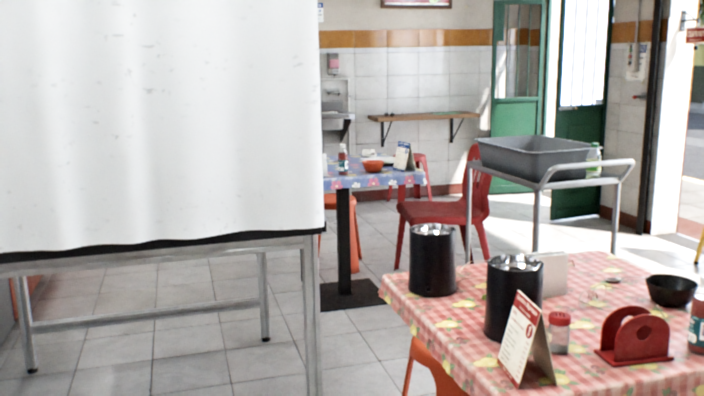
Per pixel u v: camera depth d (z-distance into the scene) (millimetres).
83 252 1639
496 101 5915
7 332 3168
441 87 5941
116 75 1546
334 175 3194
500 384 1153
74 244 1608
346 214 3516
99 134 1577
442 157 6088
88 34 1525
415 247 1567
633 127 4787
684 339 1316
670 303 1466
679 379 1178
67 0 1496
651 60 4449
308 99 1678
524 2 5757
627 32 4771
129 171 1598
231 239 1736
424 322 1443
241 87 1653
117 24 1524
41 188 1560
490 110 5947
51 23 1491
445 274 1564
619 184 2770
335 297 3588
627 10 4765
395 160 3318
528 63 5892
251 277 3967
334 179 3123
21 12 1473
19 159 1543
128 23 1535
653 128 4588
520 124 6009
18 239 1585
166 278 3979
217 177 1670
